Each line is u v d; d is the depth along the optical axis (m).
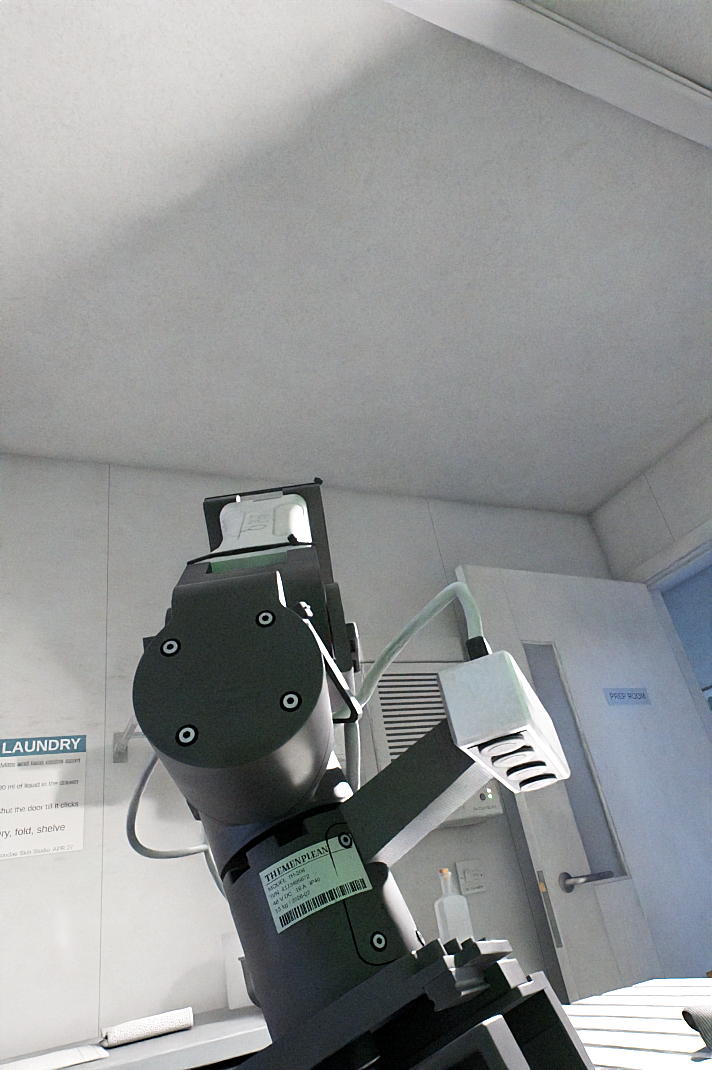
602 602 2.650
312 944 0.215
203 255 1.653
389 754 1.961
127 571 2.103
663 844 2.172
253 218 1.591
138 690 0.203
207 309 1.793
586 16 1.340
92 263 1.623
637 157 1.620
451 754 0.241
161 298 1.740
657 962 1.940
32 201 1.473
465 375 2.183
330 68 1.343
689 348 2.251
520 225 1.728
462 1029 0.211
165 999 1.599
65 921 1.597
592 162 1.611
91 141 1.388
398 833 0.237
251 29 1.265
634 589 2.791
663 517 2.792
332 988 0.208
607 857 2.065
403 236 1.699
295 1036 0.197
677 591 4.138
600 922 1.919
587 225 1.763
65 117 1.342
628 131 1.560
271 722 0.194
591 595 2.640
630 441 2.677
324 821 0.242
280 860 0.231
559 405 2.401
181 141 1.416
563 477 2.830
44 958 1.548
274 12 1.248
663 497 2.799
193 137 1.413
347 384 2.128
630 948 1.922
